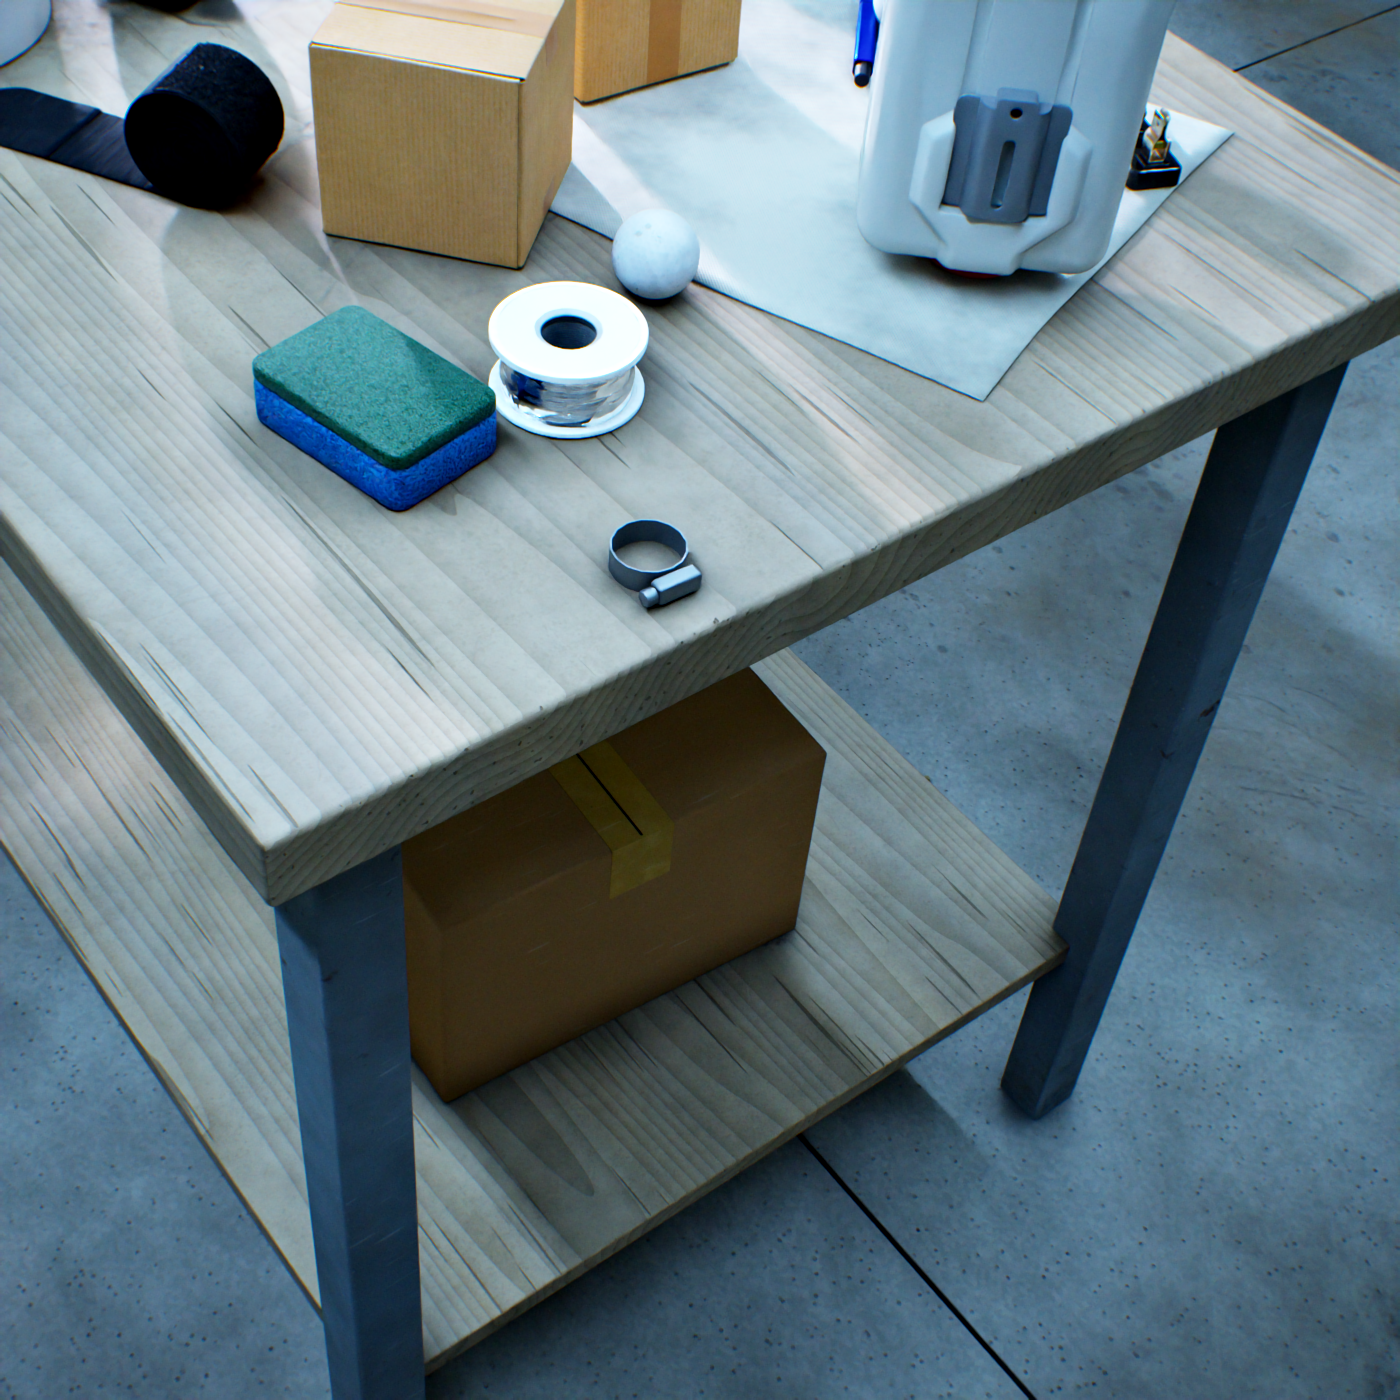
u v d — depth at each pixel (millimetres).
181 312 985
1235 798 1983
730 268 1038
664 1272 1605
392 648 844
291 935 932
